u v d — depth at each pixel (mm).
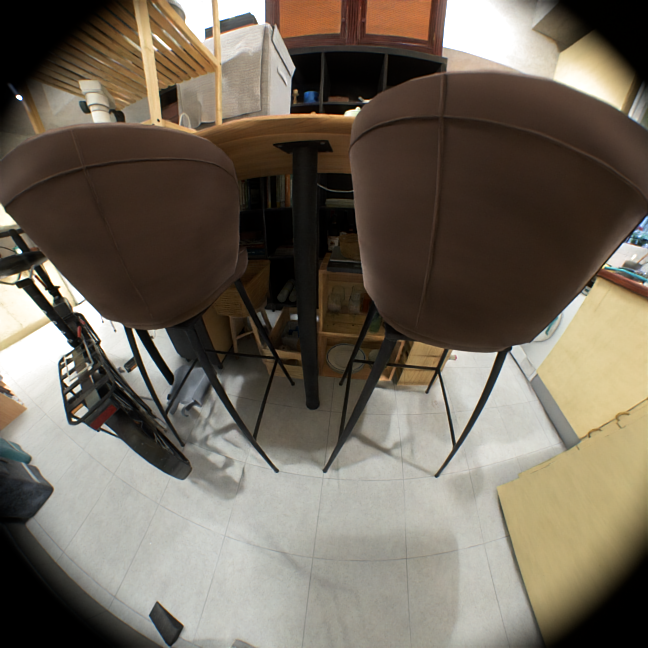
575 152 58
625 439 149
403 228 190
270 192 1080
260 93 457
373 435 804
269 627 186
